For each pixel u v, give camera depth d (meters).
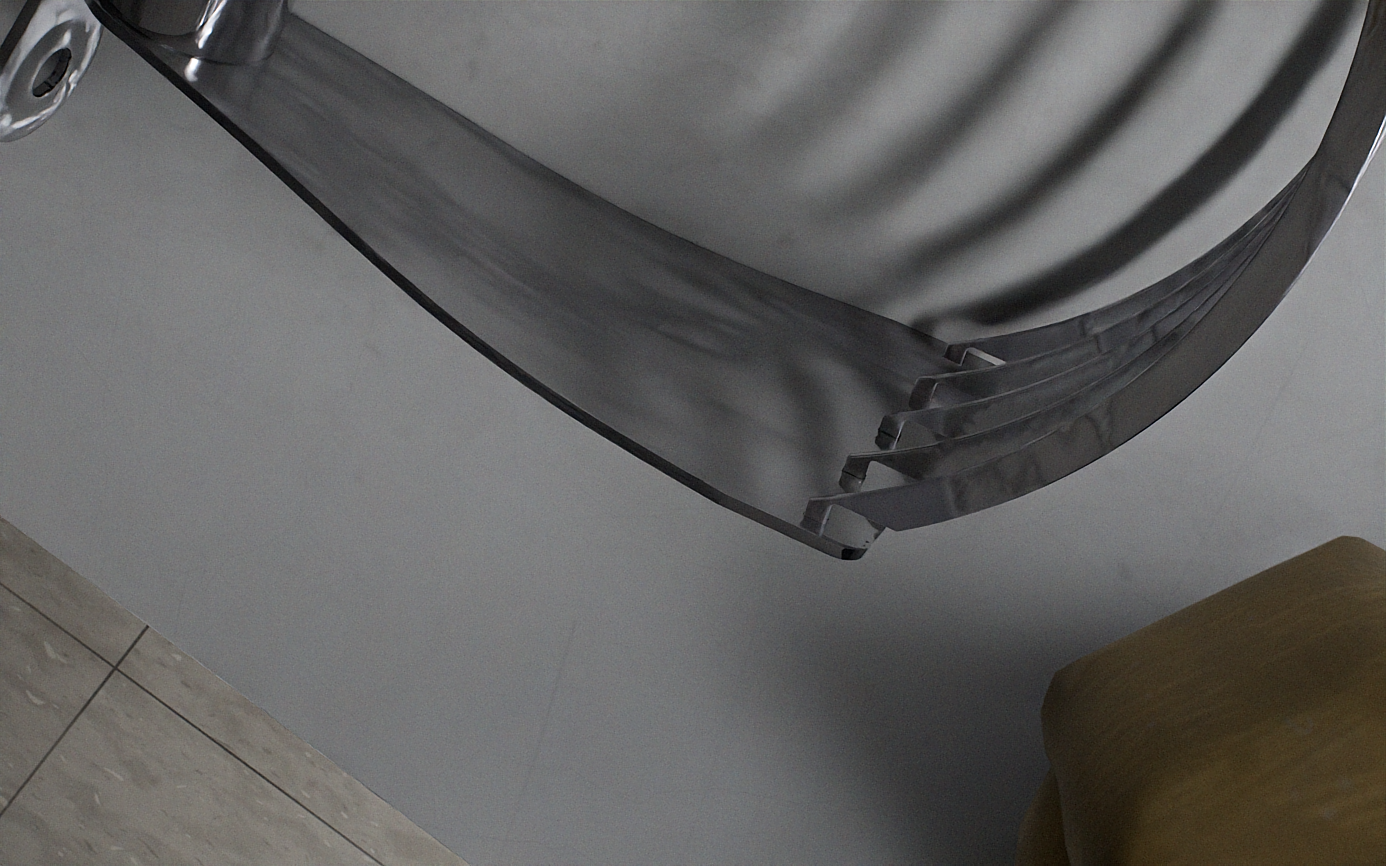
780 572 0.336
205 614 0.359
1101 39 0.294
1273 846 0.078
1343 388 0.307
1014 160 0.303
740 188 0.312
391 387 0.335
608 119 0.311
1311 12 0.287
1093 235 0.305
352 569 0.350
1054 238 0.306
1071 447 0.255
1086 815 0.081
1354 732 0.078
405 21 0.311
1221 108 0.294
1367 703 0.078
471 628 0.350
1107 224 0.304
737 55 0.304
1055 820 0.087
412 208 0.293
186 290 0.335
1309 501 0.315
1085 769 0.083
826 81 0.303
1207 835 0.078
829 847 0.355
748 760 0.351
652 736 0.352
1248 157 0.296
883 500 0.265
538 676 0.352
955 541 0.328
